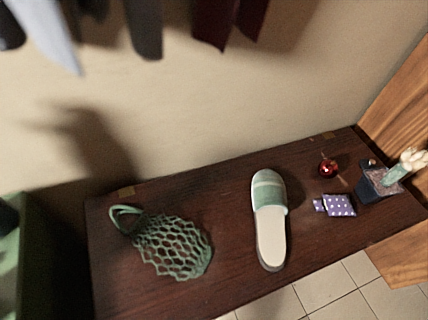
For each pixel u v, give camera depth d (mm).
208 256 559
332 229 637
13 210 468
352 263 1051
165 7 392
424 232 812
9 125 448
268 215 624
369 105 919
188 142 683
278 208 638
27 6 211
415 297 993
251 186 690
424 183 773
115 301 502
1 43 290
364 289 993
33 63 383
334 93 766
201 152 745
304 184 710
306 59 602
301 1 473
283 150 778
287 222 637
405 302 979
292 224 635
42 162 545
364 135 932
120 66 440
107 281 521
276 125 785
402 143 805
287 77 627
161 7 268
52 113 462
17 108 429
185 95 548
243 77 571
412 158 572
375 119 873
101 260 544
